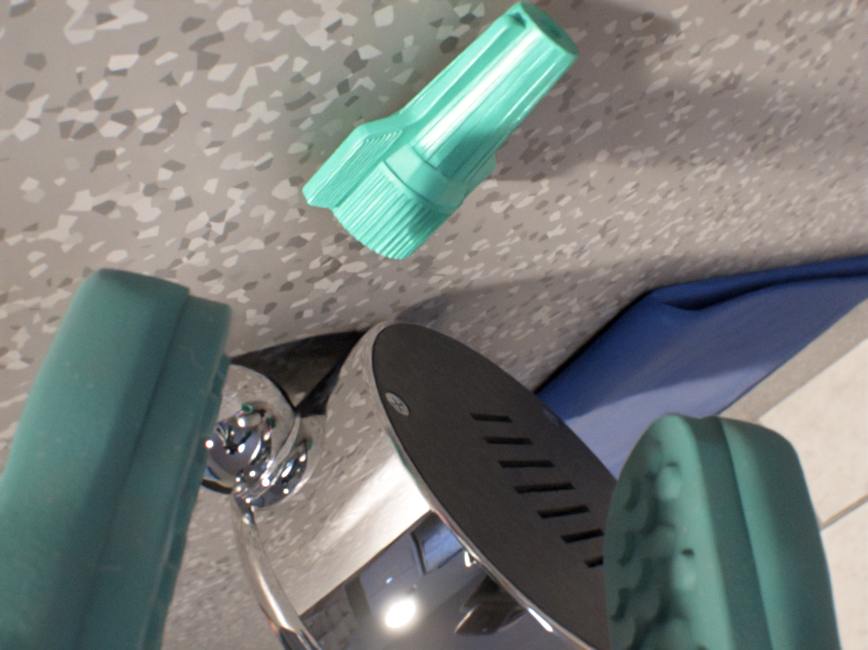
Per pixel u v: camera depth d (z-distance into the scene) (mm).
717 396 351
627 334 228
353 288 155
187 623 297
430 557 126
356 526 132
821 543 69
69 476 55
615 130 150
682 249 212
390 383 146
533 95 109
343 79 109
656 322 226
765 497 70
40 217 104
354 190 115
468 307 183
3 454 146
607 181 165
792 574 65
